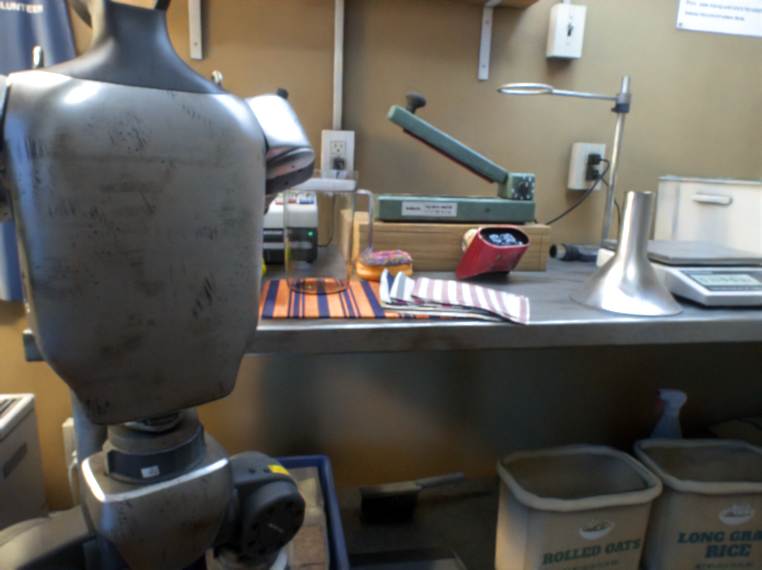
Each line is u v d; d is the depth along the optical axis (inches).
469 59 52.29
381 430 59.68
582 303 33.83
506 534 44.30
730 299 33.96
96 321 17.09
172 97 17.26
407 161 53.43
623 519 41.82
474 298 31.07
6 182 16.73
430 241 41.99
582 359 62.38
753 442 55.99
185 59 47.76
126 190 16.64
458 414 61.01
